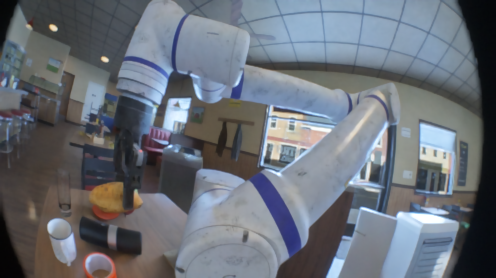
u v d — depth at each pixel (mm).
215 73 243
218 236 161
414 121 1450
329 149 257
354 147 247
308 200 217
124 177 195
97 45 3100
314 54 2396
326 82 2706
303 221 192
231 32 222
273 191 215
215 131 4111
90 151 860
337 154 245
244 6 1844
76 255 155
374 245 790
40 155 925
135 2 1765
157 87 223
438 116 959
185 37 208
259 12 1893
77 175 1481
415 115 1437
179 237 517
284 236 183
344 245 1756
